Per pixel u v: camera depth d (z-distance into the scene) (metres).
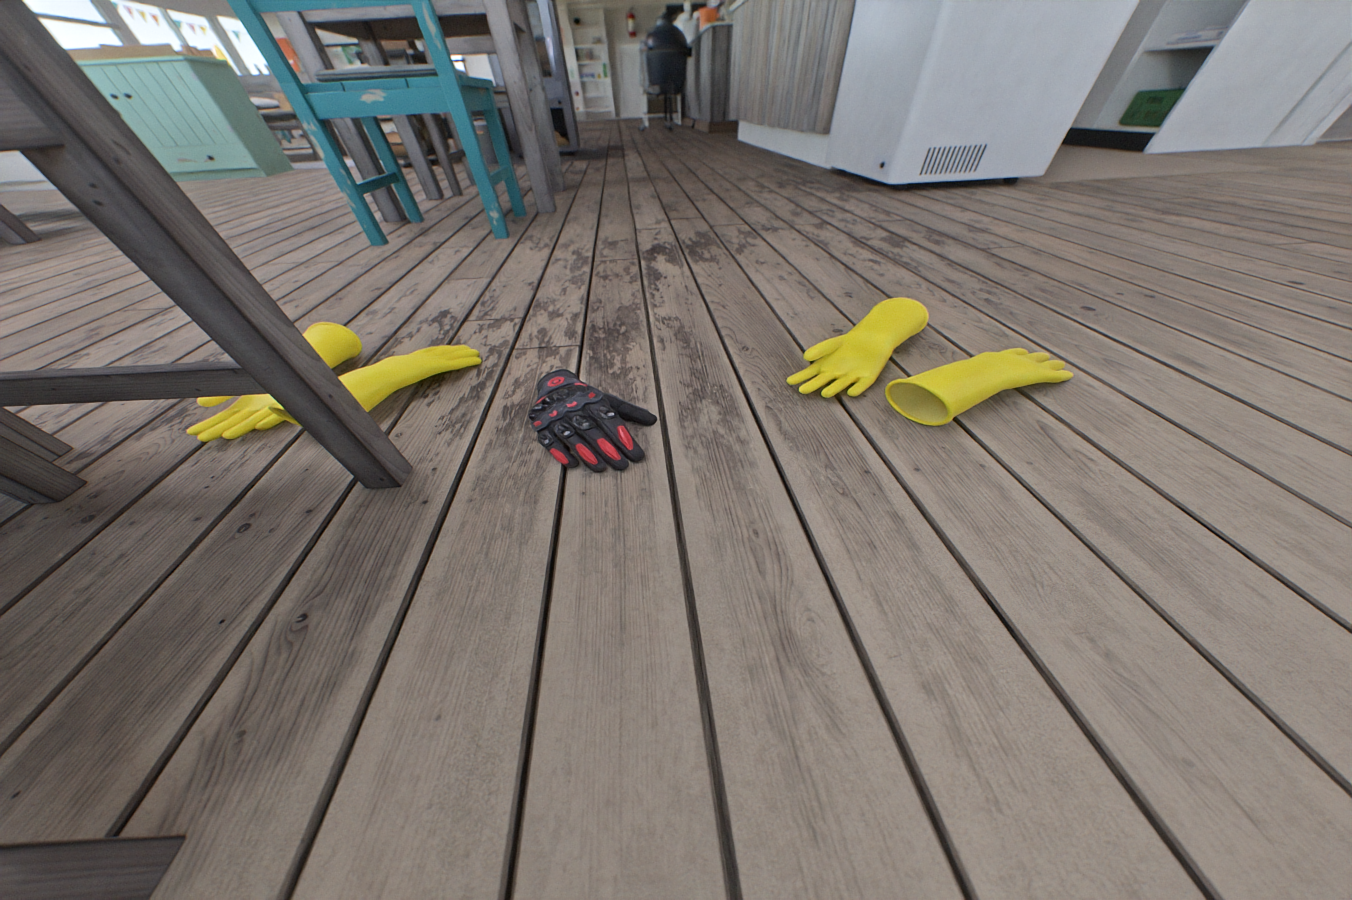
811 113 2.321
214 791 0.288
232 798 0.284
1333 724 0.290
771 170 2.423
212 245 0.313
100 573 0.433
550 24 2.986
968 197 1.645
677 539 0.436
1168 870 0.241
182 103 2.950
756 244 1.263
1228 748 0.282
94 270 1.360
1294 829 0.251
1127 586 0.374
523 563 0.420
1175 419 0.550
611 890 0.244
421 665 0.347
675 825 0.264
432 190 2.120
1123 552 0.401
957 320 0.804
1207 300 0.826
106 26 6.046
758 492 0.481
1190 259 1.010
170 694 0.338
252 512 0.491
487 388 0.684
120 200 0.269
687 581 0.427
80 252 1.567
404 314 0.949
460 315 0.930
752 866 0.249
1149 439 0.522
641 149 3.759
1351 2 1.898
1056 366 0.610
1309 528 0.413
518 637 0.362
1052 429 0.545
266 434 0.611
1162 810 0.260
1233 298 0.828
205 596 0.406
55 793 0.291
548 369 0.724
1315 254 0.996
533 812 0.272
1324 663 0.320
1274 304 0.799
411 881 0.250
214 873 0.256
